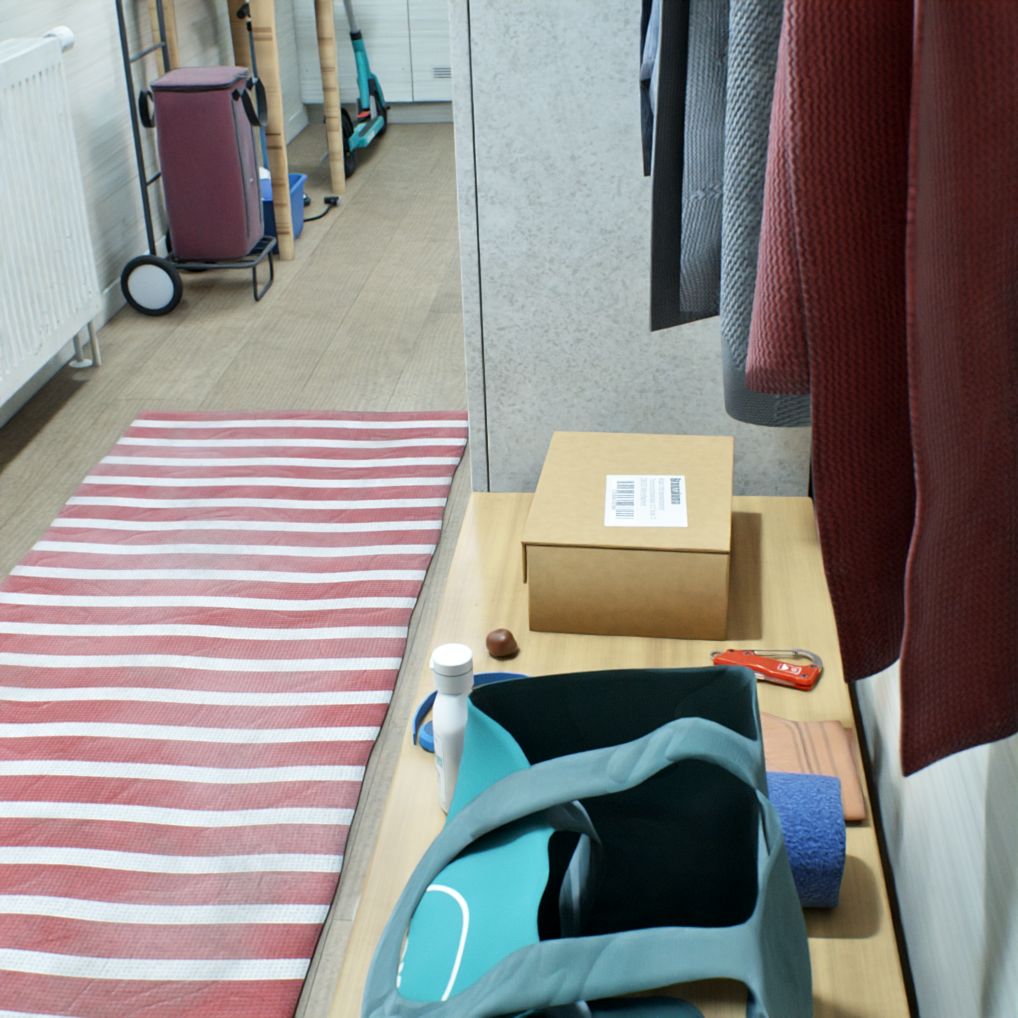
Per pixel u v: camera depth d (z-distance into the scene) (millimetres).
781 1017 645
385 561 2339
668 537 1230
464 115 1391
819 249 617
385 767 1867
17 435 2866
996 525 619
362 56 4951
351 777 1837
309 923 1605
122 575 2333
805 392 655
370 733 1921
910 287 534
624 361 1486
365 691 2009
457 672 1002
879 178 603
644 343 1476
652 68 1252
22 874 1696
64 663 2104
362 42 4945
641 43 1273
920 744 650
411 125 5282
